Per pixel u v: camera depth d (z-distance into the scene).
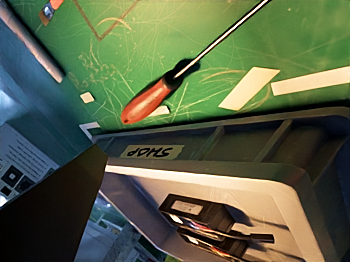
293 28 0.135
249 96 0.175
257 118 0.177
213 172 0.165
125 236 0.639
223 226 0.310
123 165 0.240
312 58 0.141
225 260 0.398
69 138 0.442
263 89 0.167
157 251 4.681
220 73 0.173
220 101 0.190
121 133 0.296
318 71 0.144
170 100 0.216
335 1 0.120
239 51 0.156
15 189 0.651
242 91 0.174
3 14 0.249
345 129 0.151
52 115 0.402
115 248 0.638
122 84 0.234
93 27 0.203
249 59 0.157
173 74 0.182
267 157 0.158
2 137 0.648
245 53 0.155
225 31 0.142
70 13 0.207
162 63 0.191
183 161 0.189
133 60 0.204
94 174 0.086
